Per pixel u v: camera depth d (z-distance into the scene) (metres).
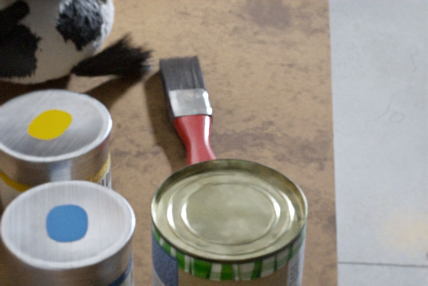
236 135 1.018
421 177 2.402
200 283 0.741
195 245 0.741
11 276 0.819
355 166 2.428
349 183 2.384
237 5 1.186
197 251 0.737
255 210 0.769
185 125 1.007
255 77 1.087
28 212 0.823
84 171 0.888
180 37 1.138
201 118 1.014
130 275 0.832
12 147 0.880
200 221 0.760
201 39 1.136
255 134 1.020
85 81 1.079
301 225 0.759
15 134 0.892
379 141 2.494
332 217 0.936
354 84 2.658
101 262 0.786
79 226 0.812
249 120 1.035
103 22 1.050
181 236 0.747
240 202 0.775
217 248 0.740
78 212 0.823
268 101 1.058
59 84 1.074
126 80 1.081
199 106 1.026
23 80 1.044
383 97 2.620
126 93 1.065
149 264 0.891
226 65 1.102
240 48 1.125
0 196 0.951
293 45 1.130
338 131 2.520
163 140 1.011
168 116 1.038
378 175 2.405
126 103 1.053
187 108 1.023
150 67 1.095
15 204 0.828
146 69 1.084
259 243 0.744
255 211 0.768
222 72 1.093
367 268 2.191
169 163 0.987
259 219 0.762
